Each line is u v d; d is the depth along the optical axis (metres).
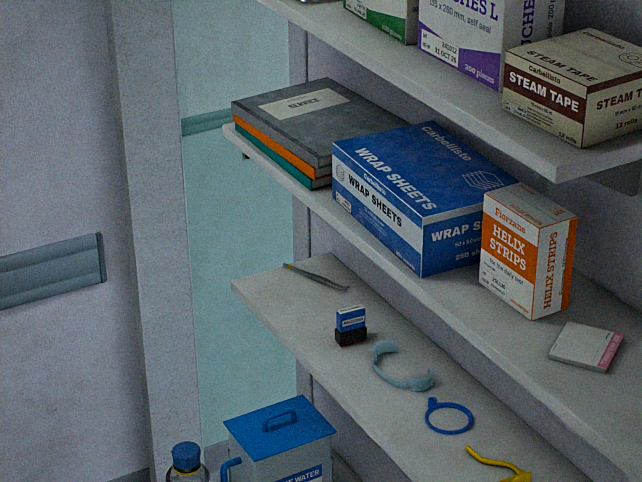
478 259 1.658
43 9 3.021
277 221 3.655
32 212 3.239
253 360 3.837
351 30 1.633
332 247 2.294
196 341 3.694
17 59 3.042
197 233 3.530
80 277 3.374
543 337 1.504
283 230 3.680
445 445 1.803
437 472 1.751
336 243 2.275
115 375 3.597
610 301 1.574
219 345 3.744
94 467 3.703
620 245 1.557
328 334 2.059
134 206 3.326
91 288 3.430
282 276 2.224
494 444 1.804
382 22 1.621
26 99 3.098
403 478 2.271
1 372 3.399
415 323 2.083
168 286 3.493
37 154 3.176
